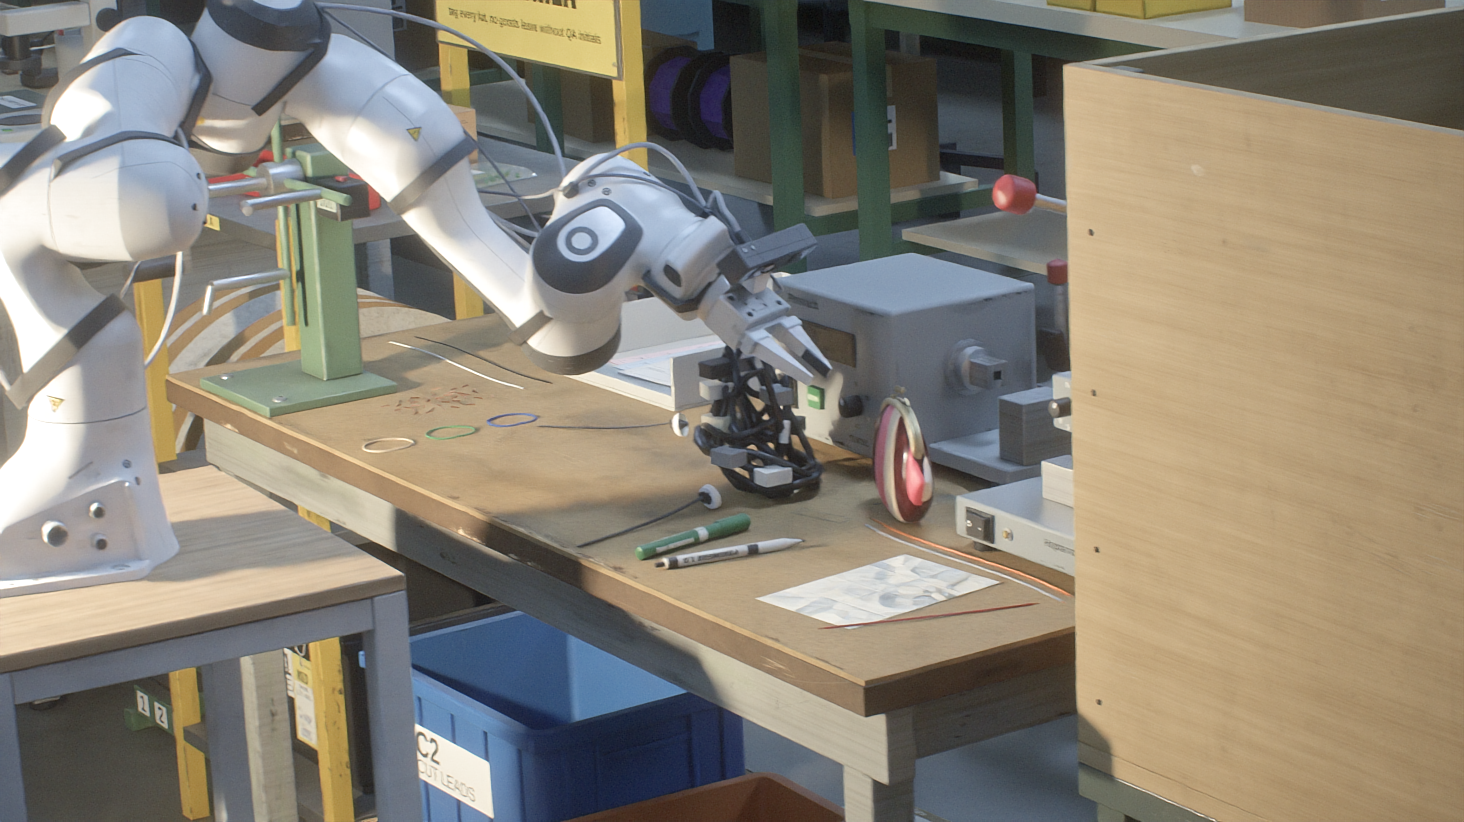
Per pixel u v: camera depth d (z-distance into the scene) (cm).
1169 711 274.3
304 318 387.8
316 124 338.2
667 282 331.0
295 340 423.6
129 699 533.1
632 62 442.4
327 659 434.5
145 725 519.4
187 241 308.1
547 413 372.7
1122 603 277.1
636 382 382.5
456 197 340.4
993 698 298.9
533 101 351.8
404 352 403.1
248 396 381.2
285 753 405.7
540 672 419.4
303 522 326.6
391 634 310.0
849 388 345.2
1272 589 260.9
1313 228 249.9
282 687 403.9
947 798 477.3
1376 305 245.6
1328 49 284.3
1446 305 239.5
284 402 377.8
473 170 449.0
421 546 356.7
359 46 339.9
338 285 384.7
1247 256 256.7
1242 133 254.6
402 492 350.2
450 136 337.2
